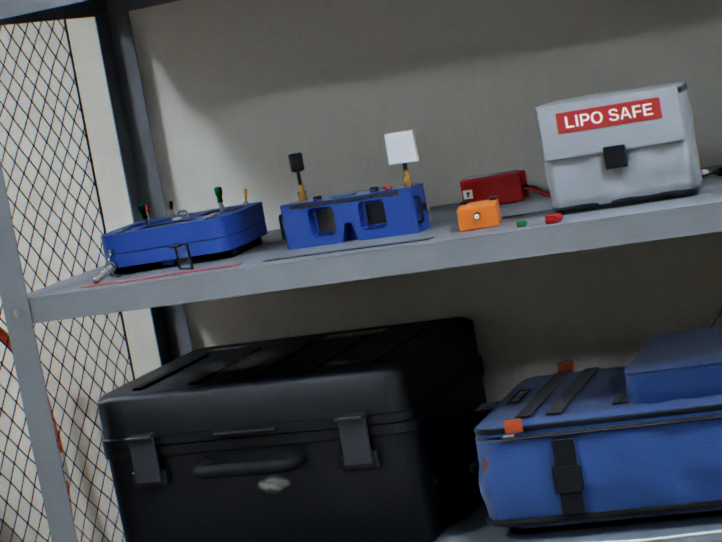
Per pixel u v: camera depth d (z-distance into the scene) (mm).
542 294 2286
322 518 2054
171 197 2437
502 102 2261
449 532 2057
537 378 2187
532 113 2250
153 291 2003
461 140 2287
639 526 1938
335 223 2054
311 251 2007
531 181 2266
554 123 1891
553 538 1955
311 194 2368
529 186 2162
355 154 2338
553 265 2275
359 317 2375
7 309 2066
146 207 2251
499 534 2010
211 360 2275
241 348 2330
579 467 1913
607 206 1896
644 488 1902
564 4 2213
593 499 1921
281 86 2356
